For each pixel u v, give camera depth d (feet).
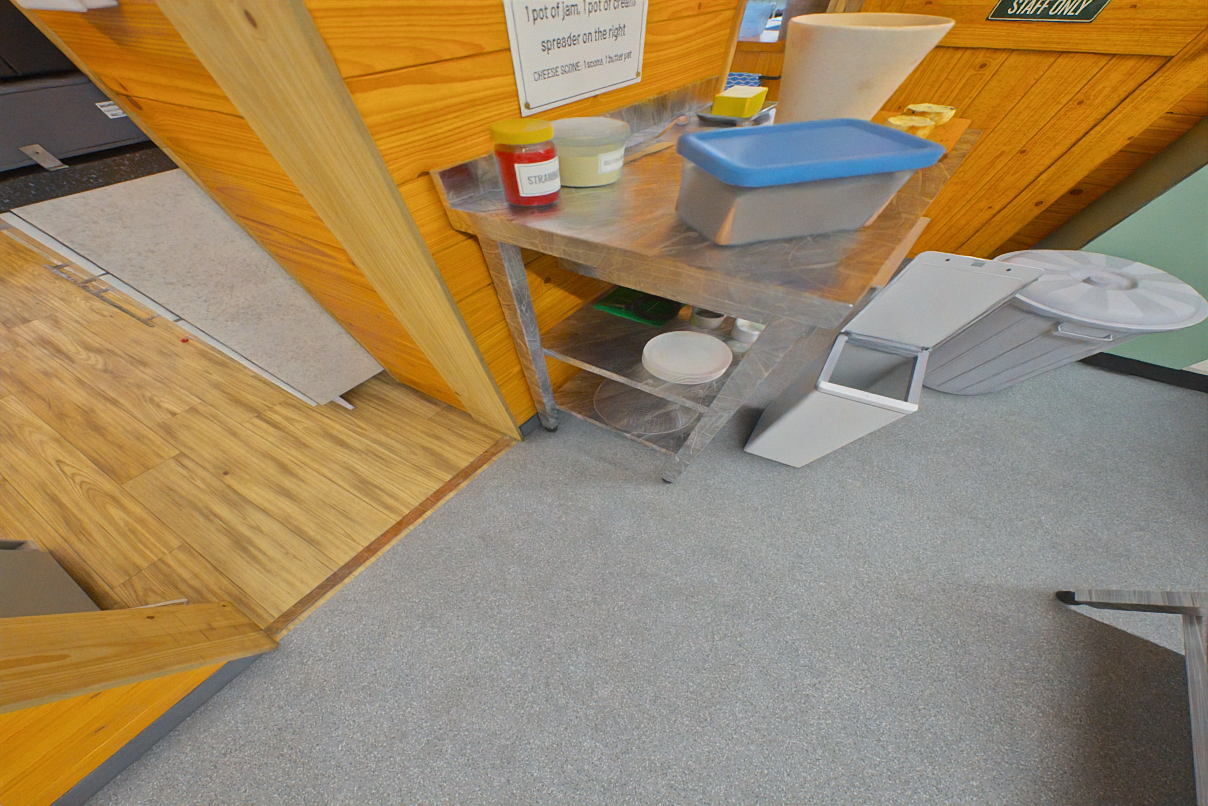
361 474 3.841
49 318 5.644
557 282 2.705
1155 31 2.945
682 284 1.357
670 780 2.386
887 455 3.869
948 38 3.435
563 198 1.637
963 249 4.745
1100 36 3.073
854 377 3.314
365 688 2.716
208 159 1.980
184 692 2.442
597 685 2.702
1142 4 2.878
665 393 2.430
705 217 1.342
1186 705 2.572
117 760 2.345
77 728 1.957
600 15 1.642
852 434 2.912
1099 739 2.471
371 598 3.096
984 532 3.348
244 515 3.581
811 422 2.986
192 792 2.392
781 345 1.456
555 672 2.755
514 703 2.646
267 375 3.428
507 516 3.526
